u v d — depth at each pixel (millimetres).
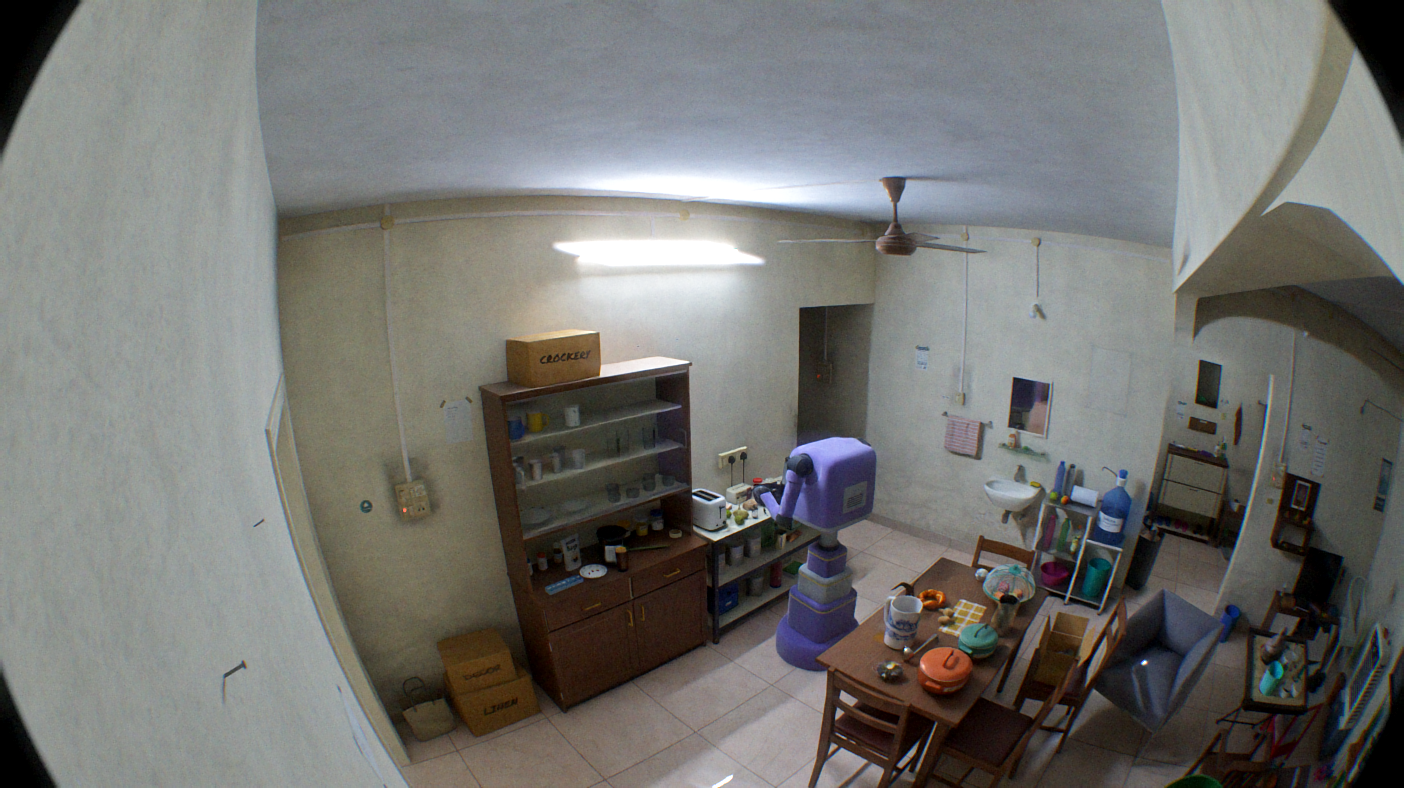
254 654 325
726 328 3696
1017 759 1983
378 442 2330
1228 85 135
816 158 1900
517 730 2644
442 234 2358
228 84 299
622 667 3045
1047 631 2328
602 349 3103
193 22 97
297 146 928
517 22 645
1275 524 1983
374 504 2352
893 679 2094
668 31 757
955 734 1983
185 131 198
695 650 3490
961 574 2873
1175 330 2746
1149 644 2154
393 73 719
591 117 1291
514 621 2997
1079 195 1811
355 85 710
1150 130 757
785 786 2288
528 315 2763
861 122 1331
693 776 2388
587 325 3009
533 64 849
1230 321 2314
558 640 2707
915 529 4916
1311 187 63
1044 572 3799
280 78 528
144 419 182
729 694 3047
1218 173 297
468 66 791
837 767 2385
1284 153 76
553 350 2578
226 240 510
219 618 258
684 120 1382
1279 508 1964
